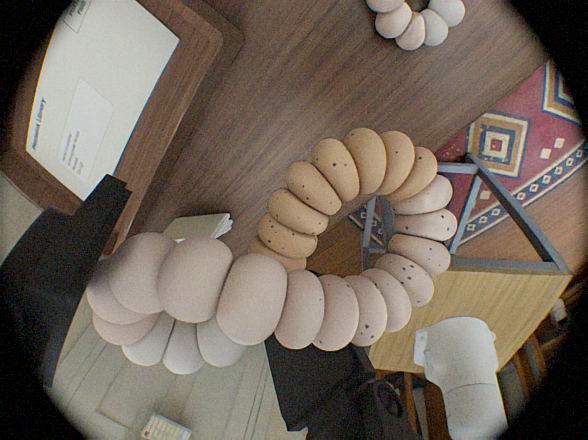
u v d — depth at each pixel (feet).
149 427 3.526
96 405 3.360
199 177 0.795
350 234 4.080
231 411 4.668
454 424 1.342
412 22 0.434
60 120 0.733
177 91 0.636
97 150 0.772
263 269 0.192
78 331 3.780
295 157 0.701
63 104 0.699
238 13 0.533
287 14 0.520
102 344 3.920
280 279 0.195
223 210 0.851
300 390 0.234
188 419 4.122
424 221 0.242
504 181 3.132
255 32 0.550
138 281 0.190
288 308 0.193
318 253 4.427
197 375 4.690
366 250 3.544
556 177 2.934
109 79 0.635
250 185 0.778
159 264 0.203
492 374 1.462
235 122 0.677
